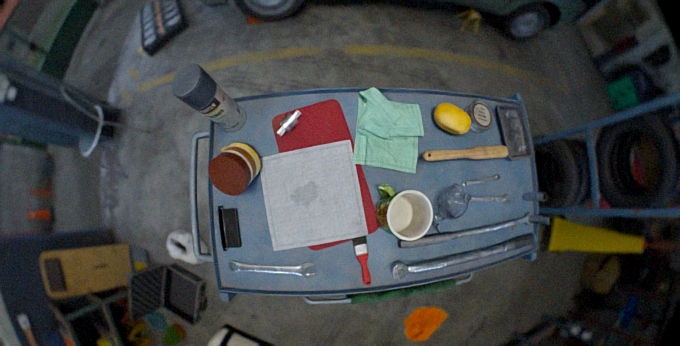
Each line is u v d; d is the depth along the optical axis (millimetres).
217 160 343
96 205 1290
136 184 1314
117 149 1341
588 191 807
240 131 452
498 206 438
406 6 1469
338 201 435
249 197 439
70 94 741
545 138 875
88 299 777
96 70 1441
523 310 1218
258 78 1388
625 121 298
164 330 1196
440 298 1250
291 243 429
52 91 567
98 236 1109
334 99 456
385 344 1217
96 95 1403
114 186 1310
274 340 1218
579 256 1251
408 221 428
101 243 1130
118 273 1093
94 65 1452
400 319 1238
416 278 424
